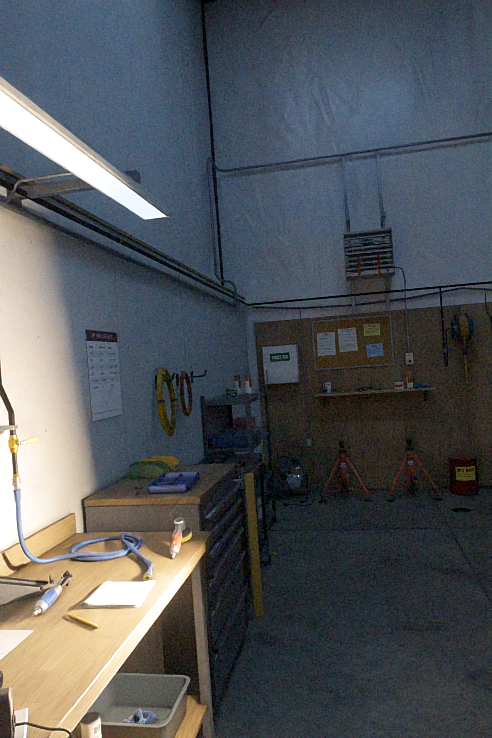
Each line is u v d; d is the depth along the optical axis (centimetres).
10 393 207.5
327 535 497.7
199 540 220.1
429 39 638.8
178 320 417.3
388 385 647.9
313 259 669.2
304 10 666.4
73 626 152.2
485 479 629.3
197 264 582.7
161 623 246.5
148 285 359.6
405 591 369.1
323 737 232.4
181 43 581.2
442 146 639.8
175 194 522.0
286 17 670.5
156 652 247.2
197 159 620.1
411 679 269.2
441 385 636.6
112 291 303.8
